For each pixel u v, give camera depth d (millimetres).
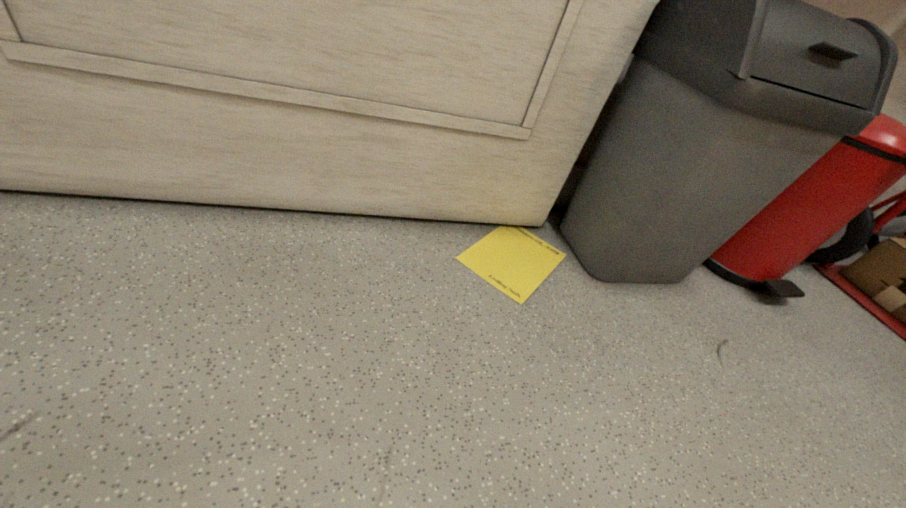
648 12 558
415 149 631
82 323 435
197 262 538
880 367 781
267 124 550
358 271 604
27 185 537
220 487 356
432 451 430
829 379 709
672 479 480
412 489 396
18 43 426
